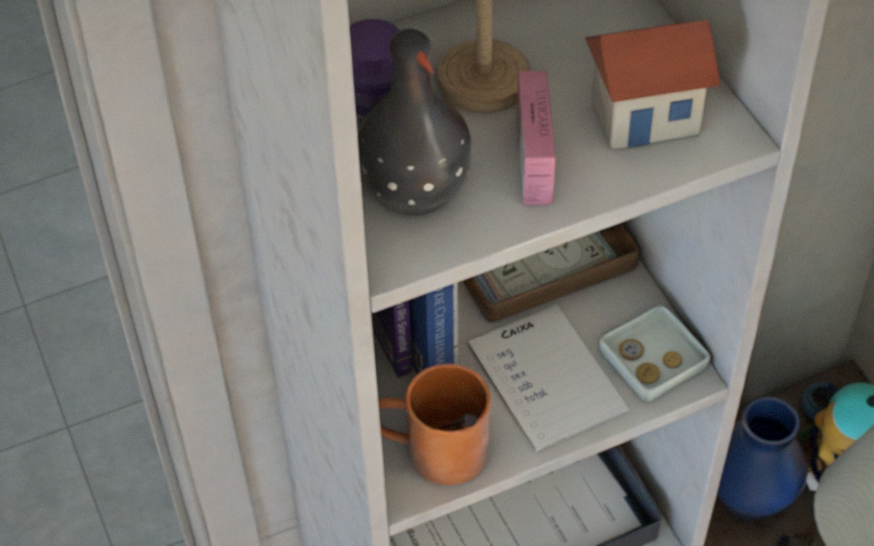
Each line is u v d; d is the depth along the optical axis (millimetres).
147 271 1519
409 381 1597
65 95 1460
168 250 1511
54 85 3498
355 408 1334
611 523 1868
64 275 3144
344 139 1076
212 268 1576
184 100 1396
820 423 2115
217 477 1826
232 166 1483
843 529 1797
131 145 1390
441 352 1535
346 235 1151
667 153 1312
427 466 1497
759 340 2172
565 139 1324
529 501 1890
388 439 1553
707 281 1547
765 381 2271
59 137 3393
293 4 1048
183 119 1412
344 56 1019
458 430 1444
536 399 1575
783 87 1272
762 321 2137
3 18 3653
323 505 1721
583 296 1662
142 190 1437
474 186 1292
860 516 1768
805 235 2022
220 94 1410
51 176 3319
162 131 1395
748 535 2105
